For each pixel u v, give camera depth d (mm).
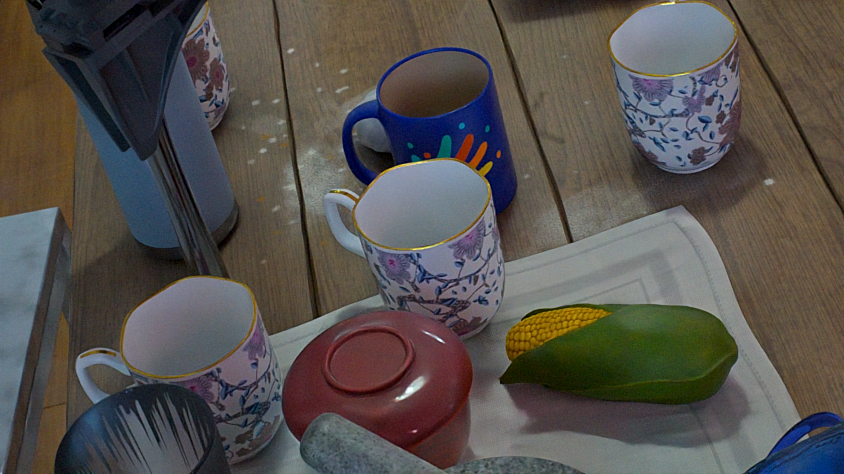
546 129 1219
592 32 1300
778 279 1052
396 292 1028
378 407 918
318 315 1122
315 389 938
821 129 1153
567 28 1311
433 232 1094
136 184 1138
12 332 1217
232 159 1273
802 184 1115
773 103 1186
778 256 1067
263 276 1161
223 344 1054
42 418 2276
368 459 826
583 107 1229
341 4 1408
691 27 1145
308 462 841
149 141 995
